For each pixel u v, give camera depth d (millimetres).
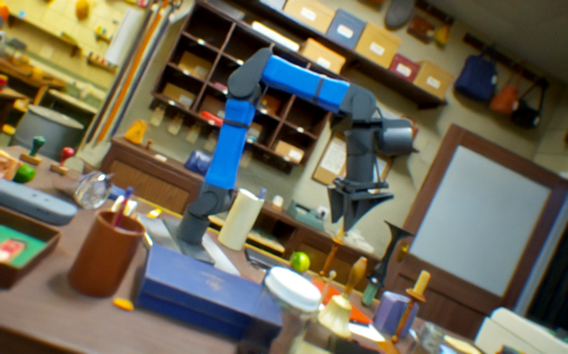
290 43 2272
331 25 2321
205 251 723
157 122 2358
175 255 574
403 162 2705
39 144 823
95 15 4871
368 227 2691
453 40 2712
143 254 628
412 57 2667
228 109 742
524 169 2509
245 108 729
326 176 2602
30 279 414
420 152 2722
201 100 2434
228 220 935
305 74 713
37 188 697
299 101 2480
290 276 476
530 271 2511
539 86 2840
